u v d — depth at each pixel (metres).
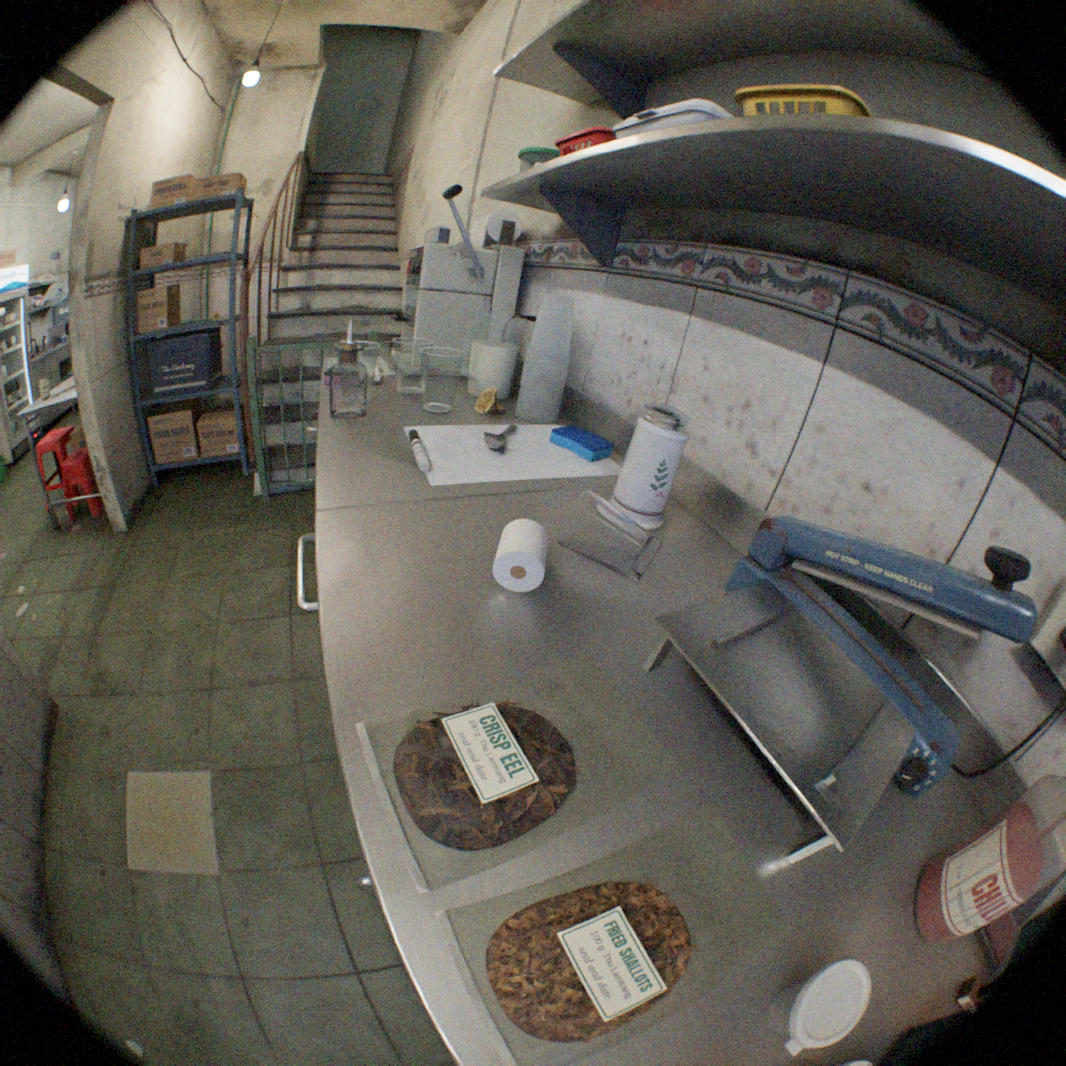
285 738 0.954
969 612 0.190
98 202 0.611
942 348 0.236
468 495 0.539
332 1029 0.314
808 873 0.173
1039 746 0.117
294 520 1.810
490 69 1.003
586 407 0.834
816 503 0.428
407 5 0.851
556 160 0.447
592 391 0.831
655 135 0.284
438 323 0.970
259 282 1.689
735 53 0.254
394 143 3.434
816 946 0.119
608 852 0.200
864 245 0.280
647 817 0.222
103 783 0.576
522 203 0.731
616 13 0.237
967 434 0.234
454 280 0.915
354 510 0.466
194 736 0.848
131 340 1.306
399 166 2.965
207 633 1.163
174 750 0.784
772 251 0.407
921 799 0.203
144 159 0.778
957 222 0.125
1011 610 0.150
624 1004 0.095
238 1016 0.239
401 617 0.343
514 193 0.648
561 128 0.728
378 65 2.854
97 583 1.138
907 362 0.283
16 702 0.434
